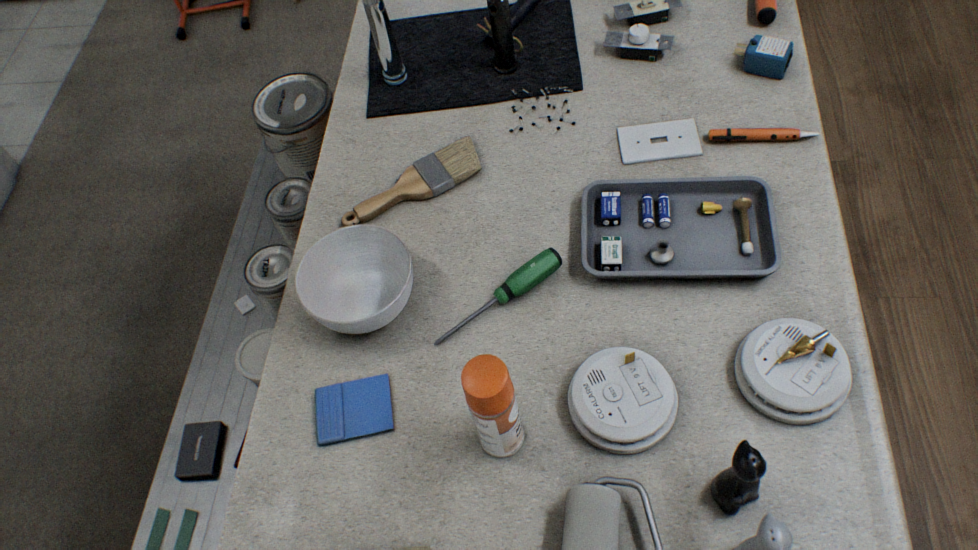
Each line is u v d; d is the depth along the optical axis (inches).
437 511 34.59
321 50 108.83
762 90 46.29
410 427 36.94
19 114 108.59
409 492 35.21
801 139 43.89
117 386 82.40
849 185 85.96
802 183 42.21
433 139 47.18
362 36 53.23
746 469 29.88
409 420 37.14
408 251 39.16
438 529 34.15
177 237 92.87
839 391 34.18
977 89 91.44
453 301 40.58
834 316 37.64
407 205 44.54
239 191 95.85
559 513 33.93
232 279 63.61
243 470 36.73
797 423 34.71
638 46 48.10
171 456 55.49
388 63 48.44
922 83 92.91
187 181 97.77
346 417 37.33
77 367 84.30
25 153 104.03
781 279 39.09
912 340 75.12
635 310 39.05
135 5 119.61
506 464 35.40
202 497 53.56
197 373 59.03
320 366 39.34
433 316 40.21
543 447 35.65
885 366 73.98
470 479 35.21
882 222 82.84
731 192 42.01
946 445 69.28
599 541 30.99
